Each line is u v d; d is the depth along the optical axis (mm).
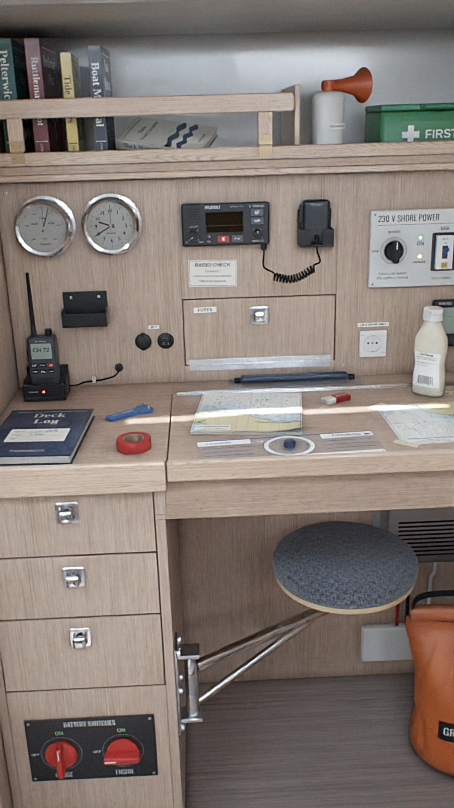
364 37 1788
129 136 1685
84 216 1623
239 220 1650
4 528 1371
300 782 1757
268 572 1972
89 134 1835
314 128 1656
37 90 1578
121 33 1713
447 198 1672
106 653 1468
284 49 1790
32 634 1447
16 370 1761
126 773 1563
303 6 1383
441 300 1734
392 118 1615
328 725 1920
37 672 1476
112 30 1654
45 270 1689
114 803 1593
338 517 1927
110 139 1673
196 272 1703
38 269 1688
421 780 1754
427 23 1688
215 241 1663
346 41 1790
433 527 1851
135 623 1448
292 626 1643
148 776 1573
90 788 1578
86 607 1432
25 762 1549
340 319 1752
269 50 1789
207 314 1735
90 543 1388
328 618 2026
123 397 1695
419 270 1712
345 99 1831
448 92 1835
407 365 1795
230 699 2016
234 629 2026
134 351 1758
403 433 1459
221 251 1691
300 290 1726
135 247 1680
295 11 1444
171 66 1792
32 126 1735
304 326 1753
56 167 1590
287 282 1665
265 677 2080
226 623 2018
